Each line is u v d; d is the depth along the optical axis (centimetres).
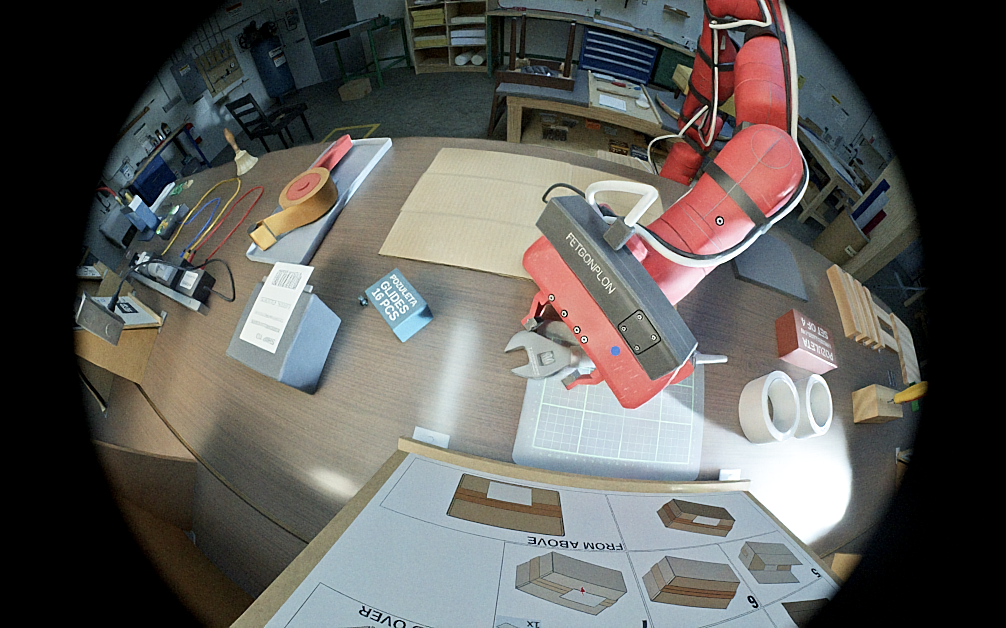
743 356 34.0
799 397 27.5
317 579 9.8
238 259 40.6
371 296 32.5
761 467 26.9
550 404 31.5
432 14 196.1
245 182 52.2
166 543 11.0
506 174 46.5
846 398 29.6
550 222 17.2
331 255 40.1
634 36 188.5
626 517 21.6
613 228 15.1
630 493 25.9
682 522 20.2
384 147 50.3
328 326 32.6
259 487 25.3
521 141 166.1
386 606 9.8
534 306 31.7
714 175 17.6
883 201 70.8
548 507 22.8
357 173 48.4
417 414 31.0
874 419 23.4
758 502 21.5
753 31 11.1
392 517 17.6
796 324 30.9
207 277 36.1
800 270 42.3
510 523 19.9
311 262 39.6
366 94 253.1
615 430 30.2
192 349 32.6
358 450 28.9
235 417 28.9
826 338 29.9
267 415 29.6
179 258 36.2
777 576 9.7
